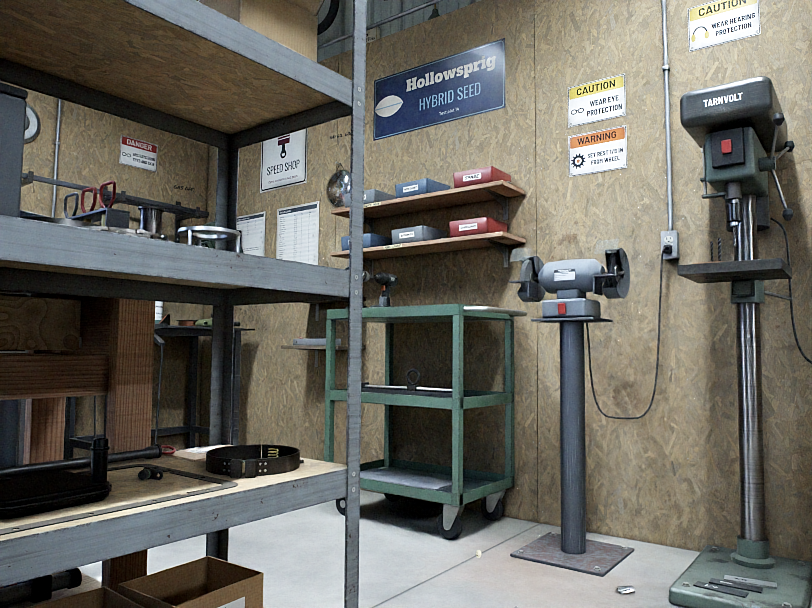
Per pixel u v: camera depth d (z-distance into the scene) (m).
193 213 3.951
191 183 4.171
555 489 2.628
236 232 1.093
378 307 2.643
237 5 1.177
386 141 3.317
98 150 3.666
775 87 2.217
